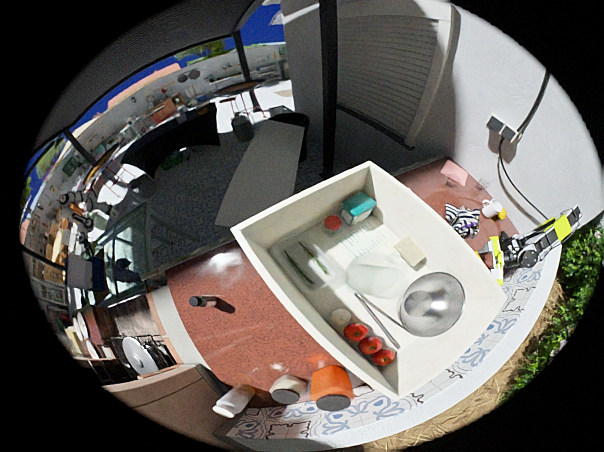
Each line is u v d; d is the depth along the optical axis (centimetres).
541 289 18.2
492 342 17.2
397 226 51.4
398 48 44.9
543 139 19.7
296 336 41.1
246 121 208.3
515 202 50.0
